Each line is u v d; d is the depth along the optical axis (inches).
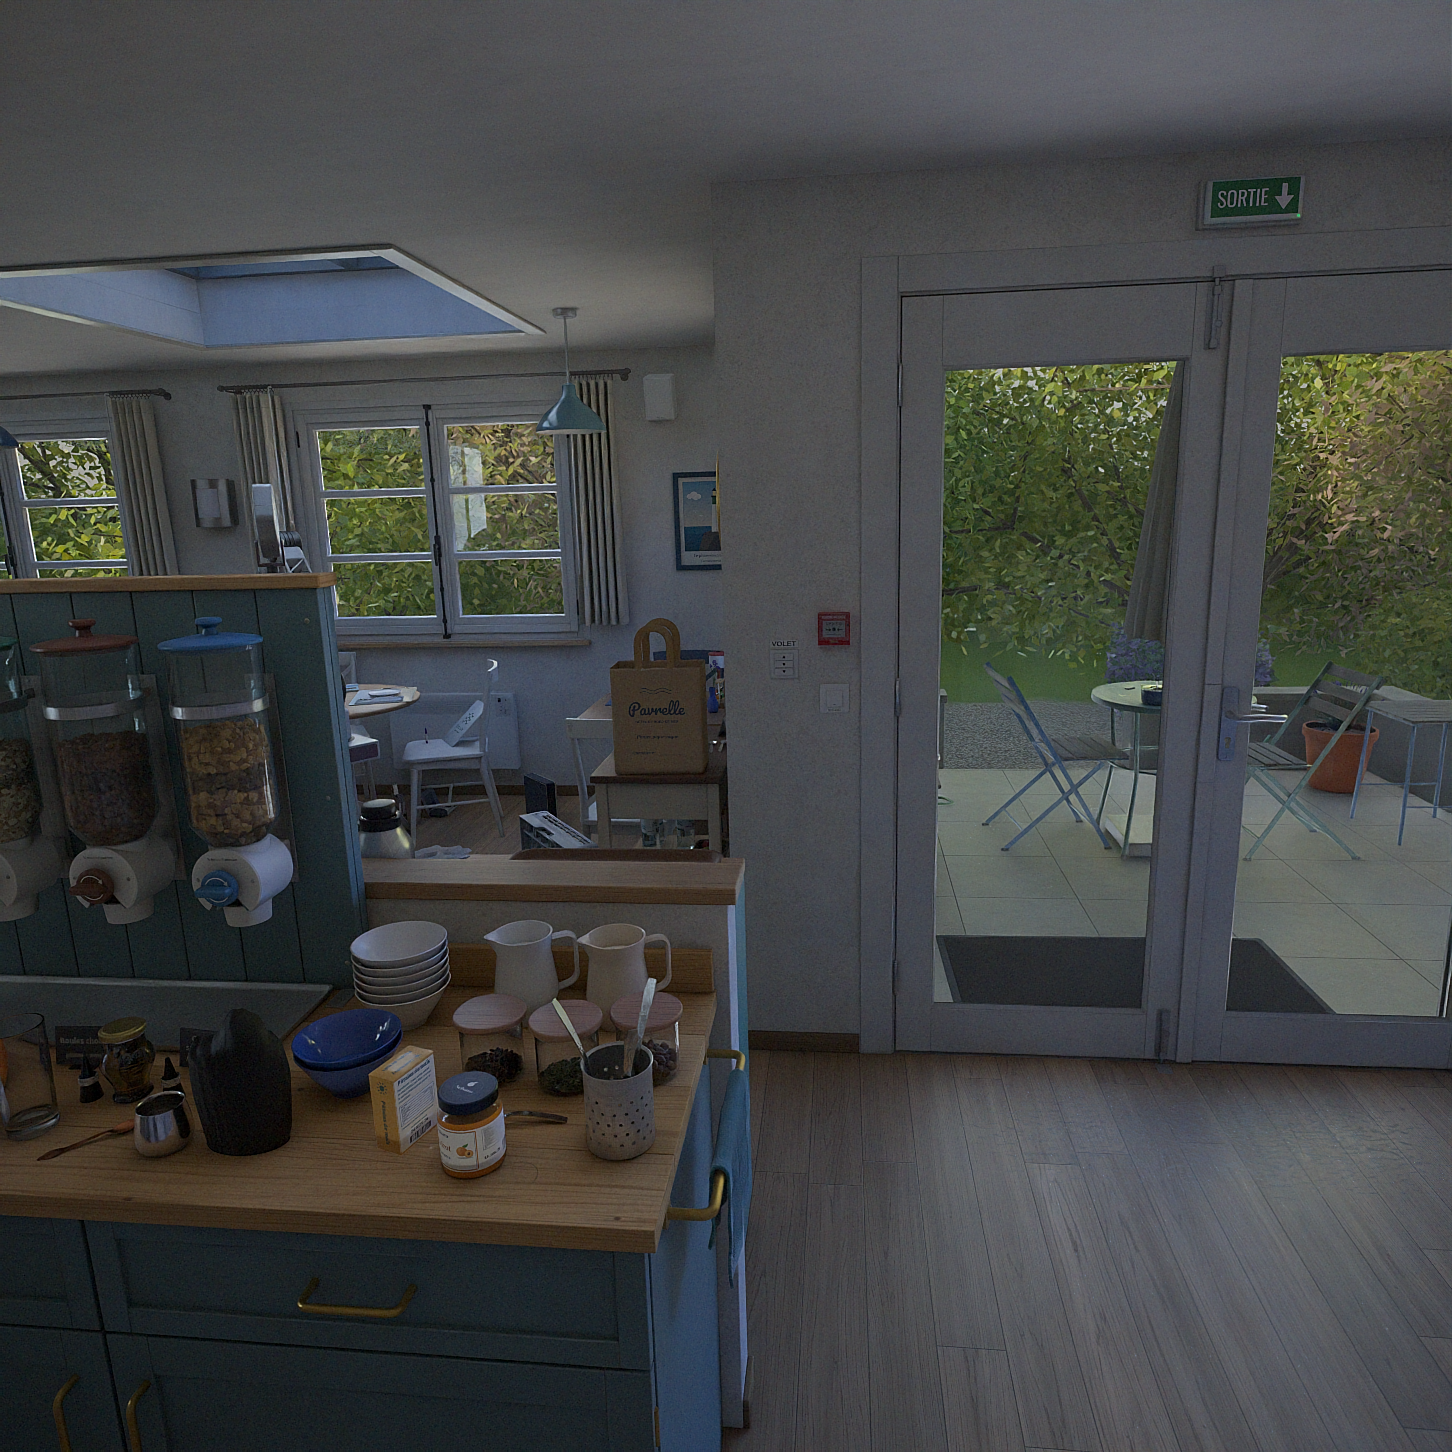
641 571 214.34
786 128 85.87
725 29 67.56
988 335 100.17
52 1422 49.69
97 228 109.79
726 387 104.03
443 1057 55.95
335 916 63.03
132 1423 46.89
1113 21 67.95
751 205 99.98
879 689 108.62
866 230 99.31
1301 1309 79.80
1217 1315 79.45
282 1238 45.34
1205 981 112.16
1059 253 97.42
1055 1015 115.03
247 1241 45.59
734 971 66.03
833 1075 113.97
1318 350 97.28
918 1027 117.22
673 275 140.11
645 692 114.37
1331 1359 75.16
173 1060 56.41
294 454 216.89
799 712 110.64
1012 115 84.33
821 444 104.21
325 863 62.30
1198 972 111.51
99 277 160.12
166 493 222.34
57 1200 45.36
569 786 226.29
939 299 99.94
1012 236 97.98
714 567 211.56
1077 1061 115.43
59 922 65.38
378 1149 48.04
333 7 63.17
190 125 81.60
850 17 66.36
